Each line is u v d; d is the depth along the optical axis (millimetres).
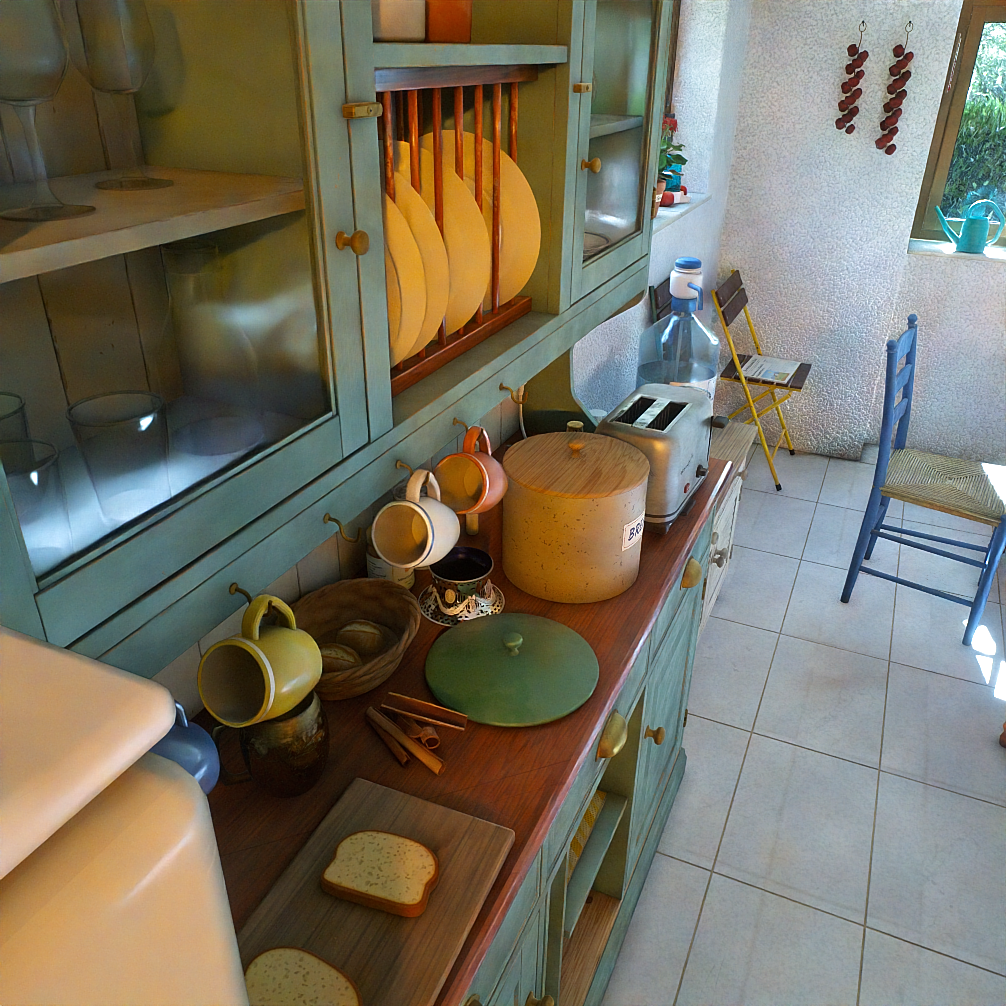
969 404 3896
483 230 1023
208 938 181
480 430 1027
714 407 4153
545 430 1937
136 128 847
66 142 781
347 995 758
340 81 706
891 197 3471
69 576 558
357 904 856
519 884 917
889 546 3290
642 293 1711
